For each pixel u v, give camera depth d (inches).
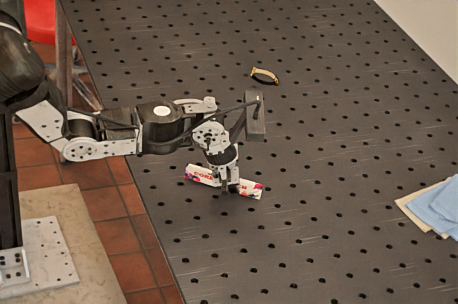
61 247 66.90
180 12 78.07
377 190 60.51
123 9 77.10
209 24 76.94
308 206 57.90
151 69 69.45
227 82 69.37
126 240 92.64
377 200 59.42
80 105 112.12
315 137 64.66
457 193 60.21
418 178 62.15
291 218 56.66
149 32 74.33
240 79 70.01
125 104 64.90
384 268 53.91
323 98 69.31
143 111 49.97
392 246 55.72
